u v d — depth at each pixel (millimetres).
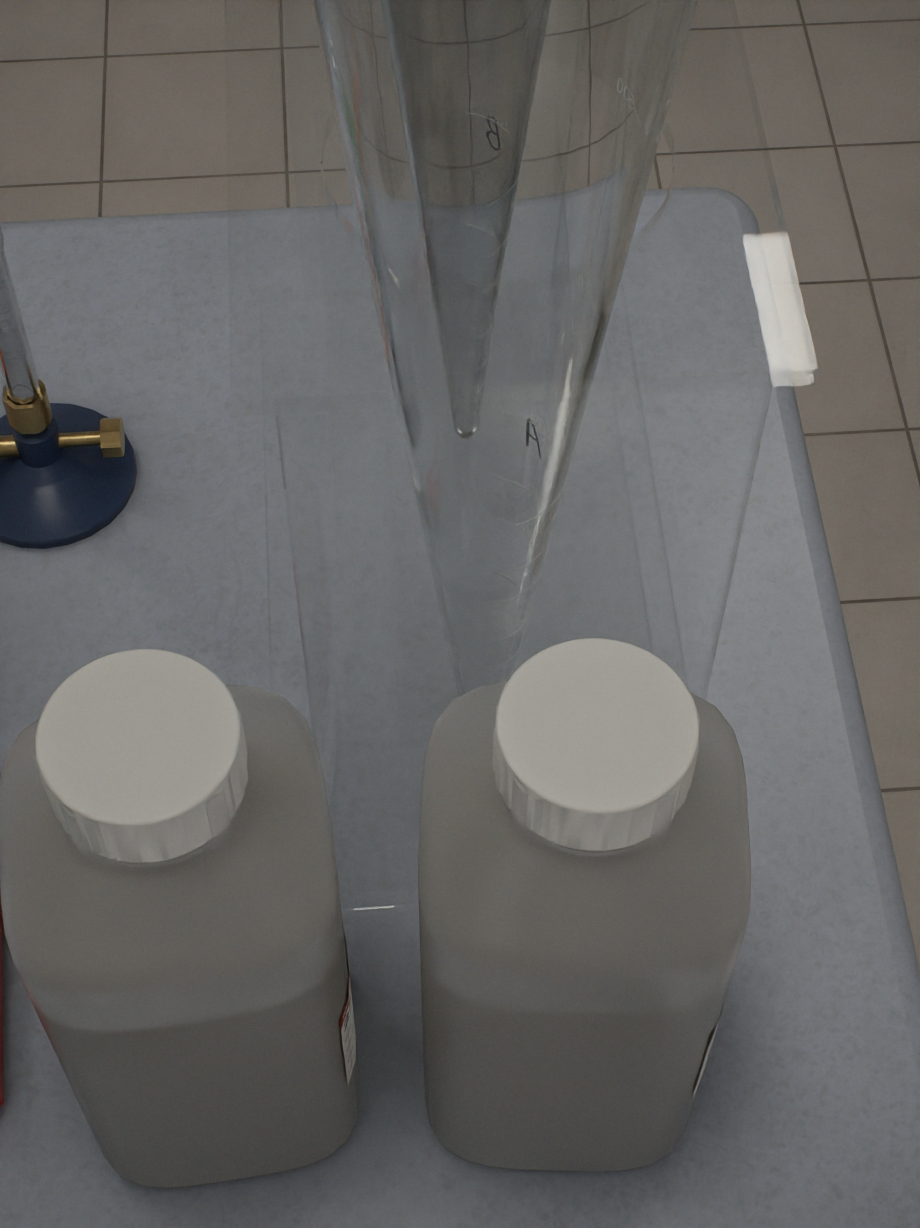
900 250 2116
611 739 502
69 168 2170
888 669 1829
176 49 2277
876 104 2238
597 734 502
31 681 778
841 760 763
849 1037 701
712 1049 699
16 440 802
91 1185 670
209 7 2316
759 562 813
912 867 1719
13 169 2169
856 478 1949
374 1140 679
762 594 804
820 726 771
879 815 752
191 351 871
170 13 2310
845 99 2242
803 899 731
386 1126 682
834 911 728
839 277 2094
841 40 2296
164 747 499
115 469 826
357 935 721
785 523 824
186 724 503
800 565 812
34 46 2277
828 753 764
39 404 784
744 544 818
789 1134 682
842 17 2318
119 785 493
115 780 494
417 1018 704
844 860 739
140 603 799
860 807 752
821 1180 673
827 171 2180
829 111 2231
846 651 793
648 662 514
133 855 501
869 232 2130
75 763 496
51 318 881
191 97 2233
